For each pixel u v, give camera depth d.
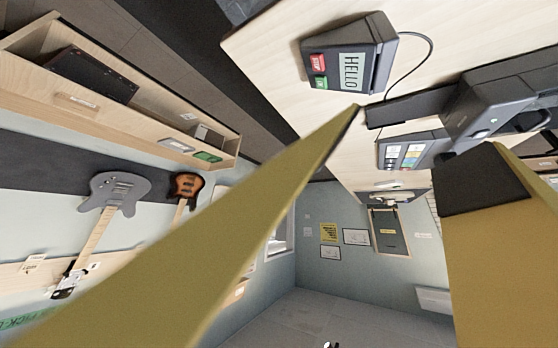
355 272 2.811
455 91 0.302
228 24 0.849
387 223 2.815
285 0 0.196
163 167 1.493
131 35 0.917
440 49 0.245
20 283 0.802
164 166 1.502
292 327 1.942
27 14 0.835
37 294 0.846
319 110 0.388
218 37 0.912
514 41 0.231
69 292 0.884
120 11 0.811
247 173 2.536
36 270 0.845
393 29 0.175
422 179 0.953
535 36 0.225
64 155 0.999
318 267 3.109
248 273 2.155
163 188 1.445
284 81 0.310
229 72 1.128
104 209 1.041
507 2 0.191
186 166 1.687
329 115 0.405
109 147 1.197
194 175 1.631
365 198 1.722
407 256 2.541
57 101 0.878
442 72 0.282
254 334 1.809
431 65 0.270
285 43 0.243
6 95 0.869
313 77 0.266
